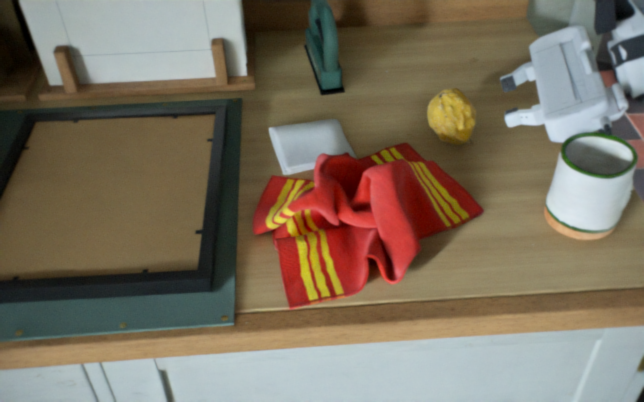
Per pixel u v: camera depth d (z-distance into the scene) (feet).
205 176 2.885
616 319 2.426
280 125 3.270
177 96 3.481
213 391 2.786
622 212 2.757
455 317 2.382
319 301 2.439
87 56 3.412
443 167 3.000
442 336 2.431
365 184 2.690
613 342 2.687
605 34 8.880
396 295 2.462
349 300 2.450
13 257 2.559
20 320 2.408
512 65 3.621
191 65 3.482
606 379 2.858
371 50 3.781
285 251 2.543
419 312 2.401
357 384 2.820
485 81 3.512
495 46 3.775
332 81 3.430
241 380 2.748
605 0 2.582
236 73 3.531
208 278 2.434
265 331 2.359
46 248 2.589
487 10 3.985
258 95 3.471
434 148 3.104
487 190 2.878
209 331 2.363
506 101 3.371
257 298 2.468
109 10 3.251
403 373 2.789
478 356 2.742
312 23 3.606
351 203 2.718
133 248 2.576
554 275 2.515
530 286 2.478
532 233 2.680
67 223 2.689
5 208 2.765
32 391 2.656
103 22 3.292
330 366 2.724
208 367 2.676
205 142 3.065
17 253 2.574
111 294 2.461
